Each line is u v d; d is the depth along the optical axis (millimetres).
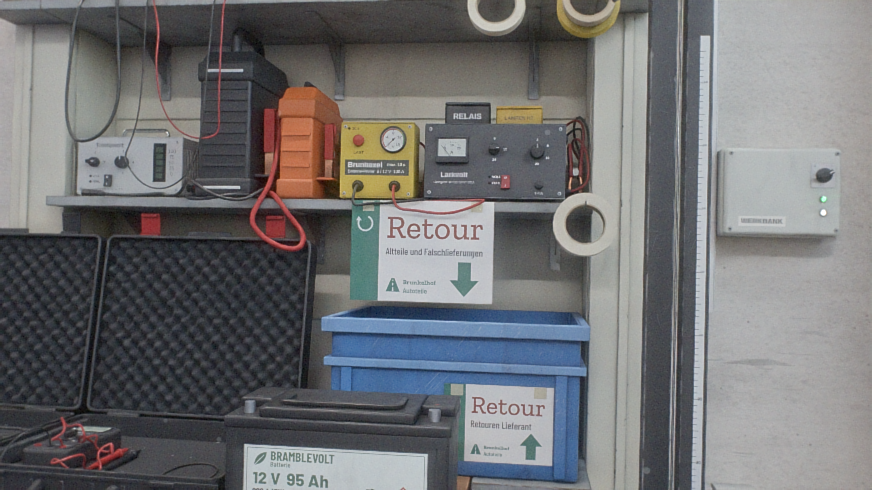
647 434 1218
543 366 1457
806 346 1595
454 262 1593
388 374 1506
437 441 1145
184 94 1975
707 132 1213
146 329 1666
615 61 1626
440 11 1643
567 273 1840
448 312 1838
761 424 1605
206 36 1876
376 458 1153
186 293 1674
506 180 1625
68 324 1696
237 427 1181
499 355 1478
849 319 1585
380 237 1615
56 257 1722
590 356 1624
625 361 1608
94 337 1689
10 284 1739
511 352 1475
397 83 1902
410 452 1149
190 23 1771
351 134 1658
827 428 1587
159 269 1685
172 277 1688
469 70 1879
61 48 1795
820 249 1595
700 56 1216
